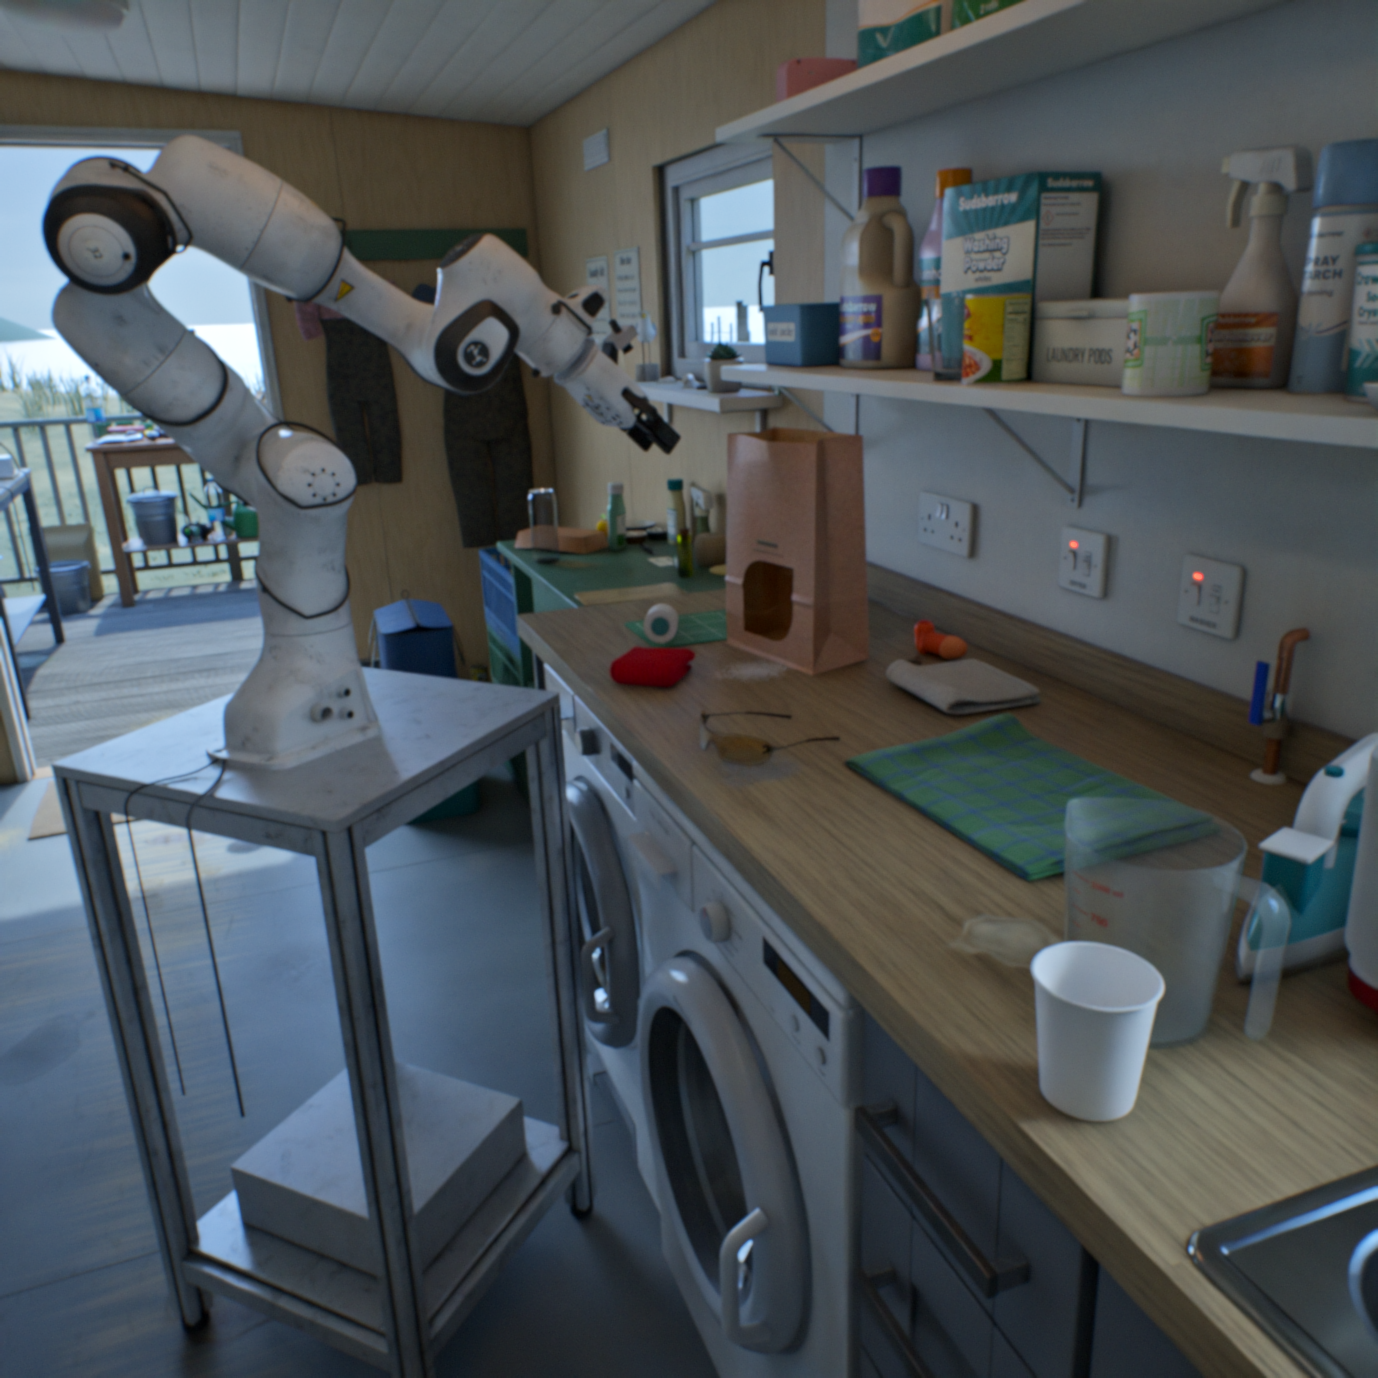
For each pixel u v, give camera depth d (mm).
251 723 1404
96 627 5767
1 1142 2134
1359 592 1158
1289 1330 591
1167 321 1103
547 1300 1743
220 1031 2434
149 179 1183
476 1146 1703
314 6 2490
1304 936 900
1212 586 1322
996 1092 776
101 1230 1916
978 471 1728
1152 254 1348
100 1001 2562
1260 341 1141
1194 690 1359
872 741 1399
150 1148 1606
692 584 2491
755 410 2399
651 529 3004
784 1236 1172
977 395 1337
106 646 5416
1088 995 785
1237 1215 665
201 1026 2454
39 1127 2168
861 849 1125
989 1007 868
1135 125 1345
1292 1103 757
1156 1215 670
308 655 1441
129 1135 2135
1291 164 1093
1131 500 1436
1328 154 1034
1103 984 780
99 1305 1772
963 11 1388
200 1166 2049
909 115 1716
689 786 1288
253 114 3518
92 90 3362
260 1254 1657
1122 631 1485
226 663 5075
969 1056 813
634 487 3314
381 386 3797
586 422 3682
